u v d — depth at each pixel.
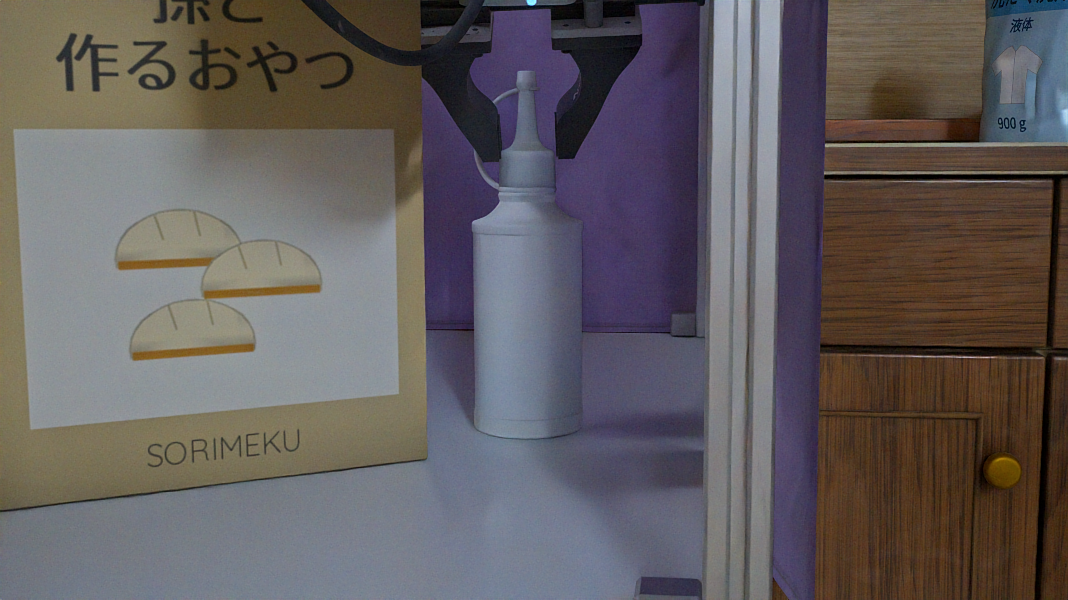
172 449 0.539
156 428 0.535
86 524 0.495
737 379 0.357
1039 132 1.059
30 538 0.478
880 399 1.070
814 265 0.359
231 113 0.535
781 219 0.414
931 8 1.441
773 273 0.347
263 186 0.544
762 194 0.345
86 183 0.512
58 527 0.492
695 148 0.974
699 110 0.941
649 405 0.714
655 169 0.972
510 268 0.622
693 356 0.876
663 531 0.483
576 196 0.985
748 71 0.346
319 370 0.564
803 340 0.386
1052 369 1.049
